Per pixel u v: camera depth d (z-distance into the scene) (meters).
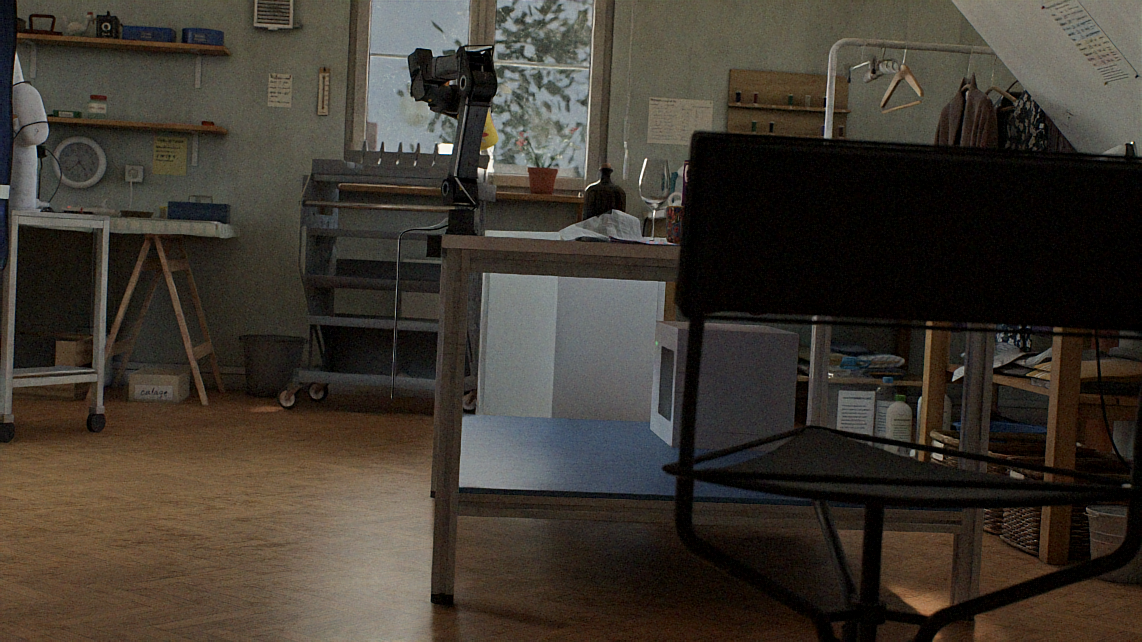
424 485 4.648
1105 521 3.711
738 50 7.311
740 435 3.948
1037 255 1.588
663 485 3.285
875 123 7.387
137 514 3.943
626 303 4.791
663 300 4.830
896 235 1.572
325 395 6.810
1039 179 1.570
